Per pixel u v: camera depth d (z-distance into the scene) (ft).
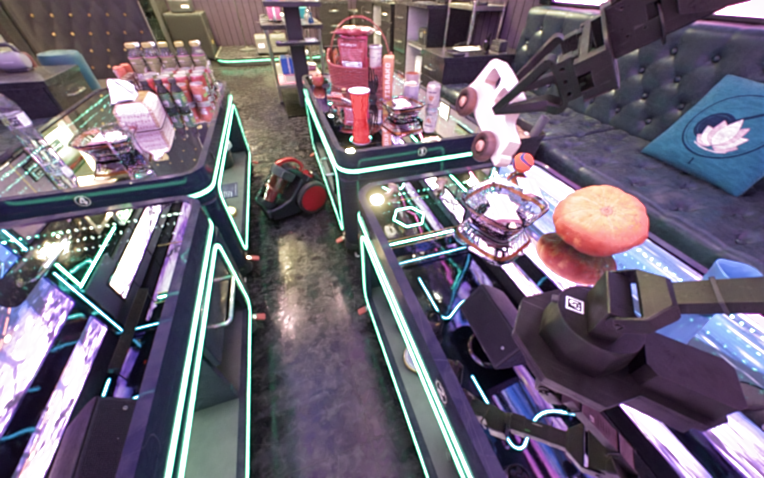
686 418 1.361
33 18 8.342
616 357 1.355
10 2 8.019
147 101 3.801
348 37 5.481
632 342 1.379
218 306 2.517
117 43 9.262
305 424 3.016
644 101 5.351
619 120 5.753
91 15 8.696
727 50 4.284
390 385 3.318
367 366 3.478
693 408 1.362
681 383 1.327
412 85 4.923
